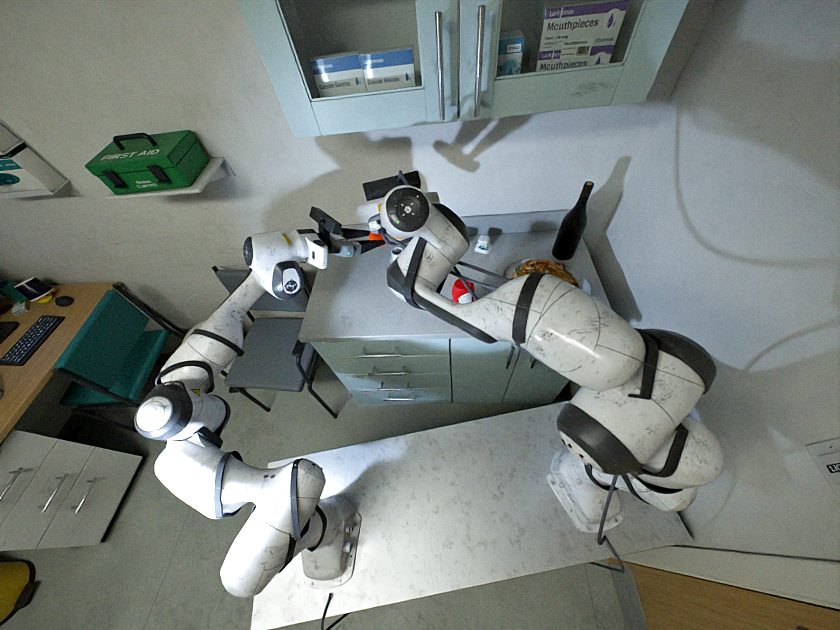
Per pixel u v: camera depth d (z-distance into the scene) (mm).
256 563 572
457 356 1216
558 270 1076
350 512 892
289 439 1793
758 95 628
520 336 406
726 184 706
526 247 1221
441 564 837
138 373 1597
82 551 1583
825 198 522
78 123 986
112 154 926
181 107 938
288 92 656
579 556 815
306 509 636
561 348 368
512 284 423
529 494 906
